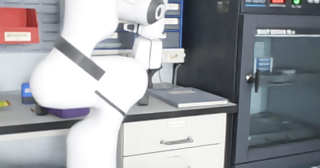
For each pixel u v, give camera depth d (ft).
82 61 2.743
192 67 6.100
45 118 4.183
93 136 2.886
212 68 5.637
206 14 5.696
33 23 5.126
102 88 2.847
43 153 6.038
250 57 5.130
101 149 2.919
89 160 2.905
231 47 5.233
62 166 6.200
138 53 4.609
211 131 5.019
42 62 2.783
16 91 5.556
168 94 5.338
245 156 5.358
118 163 4.679
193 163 4.977
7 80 5.647
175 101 4.914
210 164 5.094
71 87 2.752
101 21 2.748
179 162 4.884
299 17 5.382
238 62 5.133
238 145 5.276
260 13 5.225
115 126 2.965
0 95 5.265
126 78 2.915
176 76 6.547
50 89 2.717
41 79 2.714
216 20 5.492
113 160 3.030
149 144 4.663
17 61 5.665
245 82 5.159
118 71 2.900
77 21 2.734
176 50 6.053
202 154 5.015
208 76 5.735
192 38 6.056
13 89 5.702
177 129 4.796
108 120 2.911
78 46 2.737
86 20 2.723
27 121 4.051
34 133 4.155
